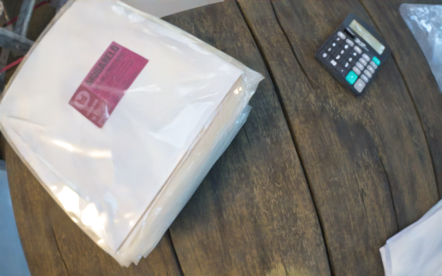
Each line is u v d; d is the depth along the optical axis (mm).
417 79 451
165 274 383
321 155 420
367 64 438
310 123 432
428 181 404
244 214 403
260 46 465
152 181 269
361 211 399
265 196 409
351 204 402
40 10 1498
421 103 439
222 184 413
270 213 403
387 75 452
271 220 400
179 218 403
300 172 415
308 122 432
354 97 442
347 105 438
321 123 432
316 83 447
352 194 405
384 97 442
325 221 398
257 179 414
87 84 293
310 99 441
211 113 284
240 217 402
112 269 383
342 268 378
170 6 1135
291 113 436
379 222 393
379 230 390
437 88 448
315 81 448
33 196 409
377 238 387
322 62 444
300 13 480
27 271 899
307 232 394
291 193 409
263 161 420
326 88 445
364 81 434
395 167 413
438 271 347
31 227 396
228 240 395
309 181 414
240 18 477
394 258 363
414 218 390
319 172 415
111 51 303
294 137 430
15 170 420
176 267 386
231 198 409
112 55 301
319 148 423
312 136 427
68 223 400
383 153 419
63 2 1114
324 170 415
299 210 403
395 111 436
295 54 461
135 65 297
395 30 478
